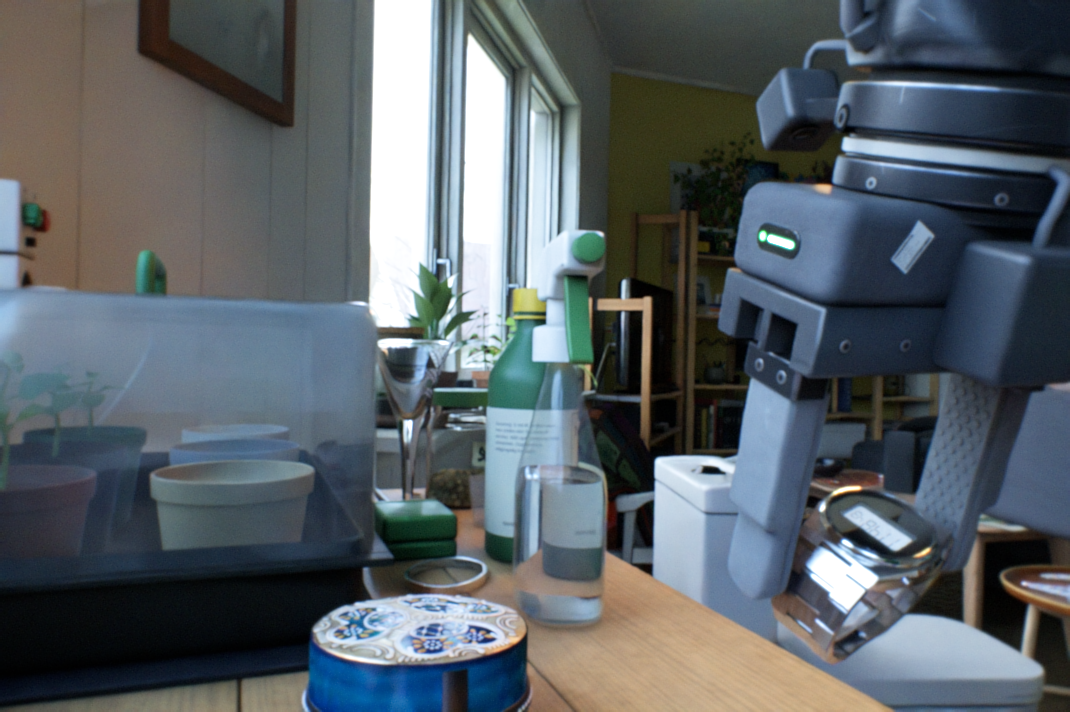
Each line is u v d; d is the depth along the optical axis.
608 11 3.650
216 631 0.342
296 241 1.245
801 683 0.337
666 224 4.408
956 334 0.211
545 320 0.537
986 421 0.260
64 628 0.322
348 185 1.405
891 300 0.209
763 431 0.239
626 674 0.342
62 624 0.321
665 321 3.995
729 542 1.292
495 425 0.526
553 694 0.320
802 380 0.223
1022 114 0.193
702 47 4.045
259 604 0.348
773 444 0.234
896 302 0.211
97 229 0.855
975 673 1.360
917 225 0.202
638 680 0.336
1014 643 2.775
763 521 0.240
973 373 0.207
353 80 1.404
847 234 0.198
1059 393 0.388
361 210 1.432
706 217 4.137
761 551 0.247
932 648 1.474
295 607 0.354
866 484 3.147
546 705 0.310
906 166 0.209
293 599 0.353
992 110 0.194
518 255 2.906
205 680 0.323
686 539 1.392
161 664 0.332
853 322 0.207
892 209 0.201
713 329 4.580
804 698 0.322
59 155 0.806
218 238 1.056
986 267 0.202
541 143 3.449
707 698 0.320
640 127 4.404
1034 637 1.915
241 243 1.106
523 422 0.515
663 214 4.197
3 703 0.298
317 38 1.295
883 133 0.214
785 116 0.291
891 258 0.203
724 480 1.381
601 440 2.827
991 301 0.201
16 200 0.635
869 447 3.954
